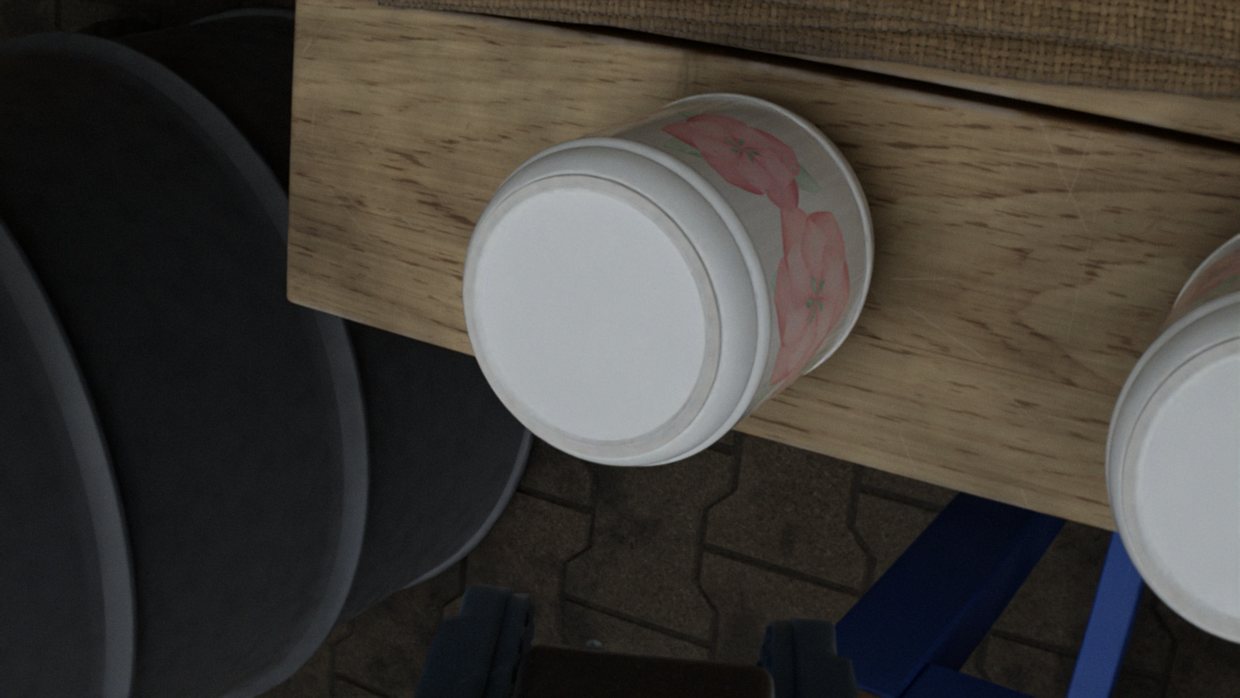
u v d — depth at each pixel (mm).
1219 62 431
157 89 1343
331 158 607
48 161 1194
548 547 1605
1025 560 660
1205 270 409
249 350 1238
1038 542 677
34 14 1840
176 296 1198
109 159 1235
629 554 1557
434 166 584
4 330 1067
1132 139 455
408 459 1404
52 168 1190
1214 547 356
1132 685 1315
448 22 569
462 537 1596
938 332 498
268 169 1316
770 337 423
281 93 1434
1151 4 436
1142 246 459
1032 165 472
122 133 1269
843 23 488
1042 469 488
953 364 497
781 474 1456
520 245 439
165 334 1176
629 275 424
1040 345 482
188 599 1183
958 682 532
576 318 435
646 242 419
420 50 577
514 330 446
